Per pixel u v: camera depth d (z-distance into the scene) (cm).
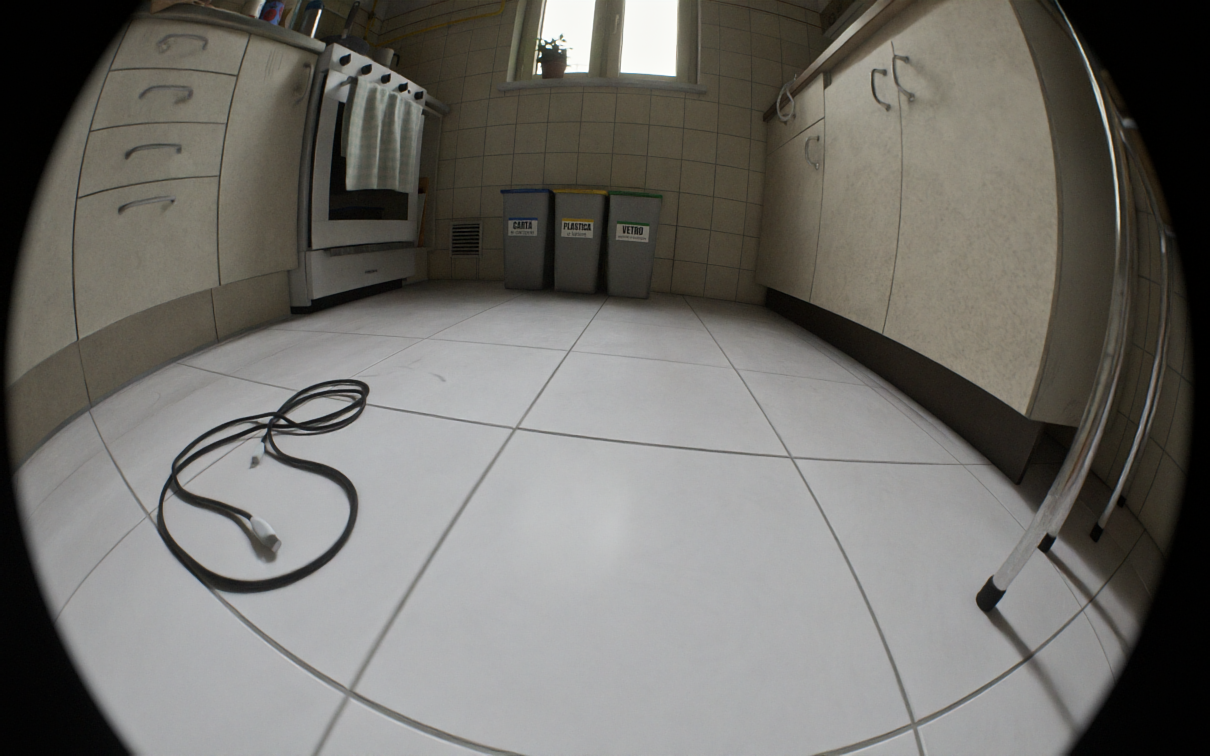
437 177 153.8
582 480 31.6
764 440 40.0
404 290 136.0
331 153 77.9
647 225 126.0
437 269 170.8
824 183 84.1
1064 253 16.1
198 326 54.5
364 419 37.5
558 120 139.6
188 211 39.9
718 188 143.1
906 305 52.9
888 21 35.2
